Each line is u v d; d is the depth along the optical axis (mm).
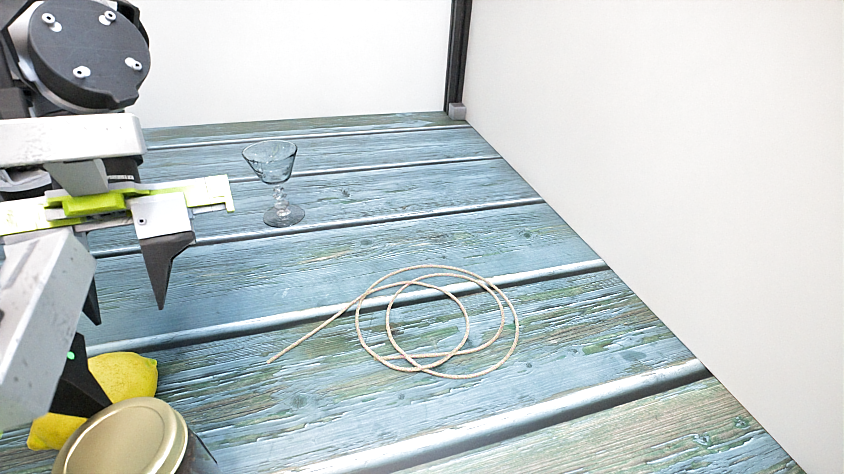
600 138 555
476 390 402
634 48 474
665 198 462
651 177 478
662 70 441
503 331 467
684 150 428
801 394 343
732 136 375
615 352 449
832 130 297
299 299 492
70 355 237
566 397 400
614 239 556
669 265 469
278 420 366
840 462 318
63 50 221
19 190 526
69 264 175
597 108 552
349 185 727
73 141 215
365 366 419
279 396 386
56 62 218
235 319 460
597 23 528
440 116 1048
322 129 937
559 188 669
